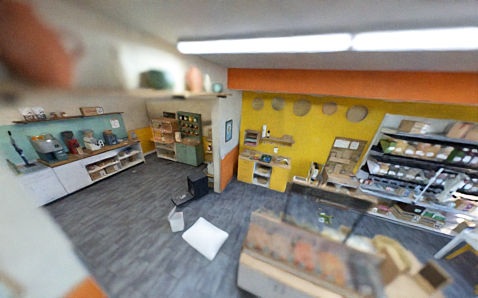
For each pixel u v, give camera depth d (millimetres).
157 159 5325
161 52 1378
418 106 2706
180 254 2338
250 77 2633
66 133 3445
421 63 1528
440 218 2962
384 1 628
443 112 2622
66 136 3297
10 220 757
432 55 1261
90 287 1194
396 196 3042
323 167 3769
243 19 869
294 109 3459
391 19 760
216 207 3328
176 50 1537
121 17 955
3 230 742
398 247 1691
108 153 3889
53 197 3074
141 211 3083
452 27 743
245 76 2657
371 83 2082
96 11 897
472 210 2703
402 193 3050
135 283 1959
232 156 4035
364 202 1304
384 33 835
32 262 860
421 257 2552
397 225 3184
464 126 2287
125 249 2354
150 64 1300
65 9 790
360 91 2161
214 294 1907
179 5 769
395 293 1386
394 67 1781
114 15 934
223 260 2297
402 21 772
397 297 1359
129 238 2526
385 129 2856
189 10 811
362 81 2108
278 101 3546
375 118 3006
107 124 4194
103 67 992
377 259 1498
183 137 5127
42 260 898
